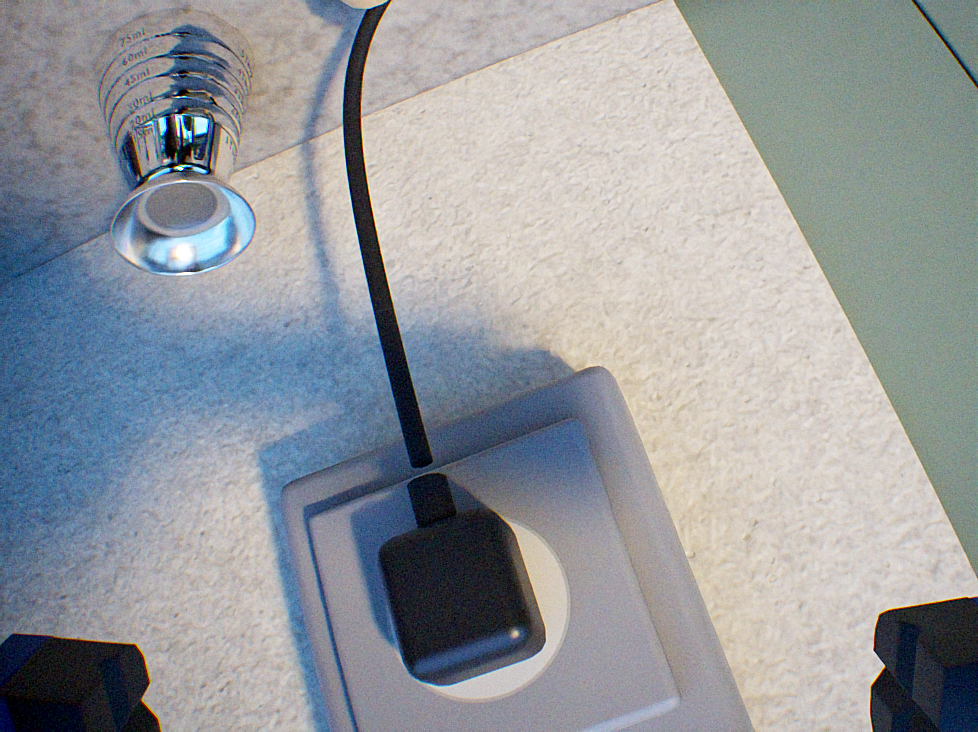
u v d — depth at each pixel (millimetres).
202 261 316
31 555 323
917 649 87
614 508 258
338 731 240
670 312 328
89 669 79
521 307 339
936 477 293
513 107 383
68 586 315
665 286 333
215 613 302
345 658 240
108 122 307
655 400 314
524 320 336
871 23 384
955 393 305
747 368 314
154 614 305
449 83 396
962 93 360
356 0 296
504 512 253
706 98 369
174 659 296
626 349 325
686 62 380
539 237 352
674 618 241
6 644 81
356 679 237
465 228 359
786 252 332
